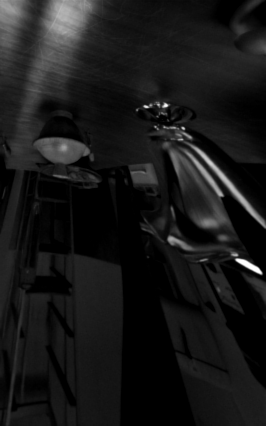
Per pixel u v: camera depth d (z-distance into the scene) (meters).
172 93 0.194
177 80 0.175
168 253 1.822
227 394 1.661
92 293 2.178
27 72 0.190
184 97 0.197
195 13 0.118
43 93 0.230
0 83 0.215
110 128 0.308
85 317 2.084
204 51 0.143
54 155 0.226
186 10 0.117
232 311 1.253
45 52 0.159
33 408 1.744
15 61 0.175
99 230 2.475
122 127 0.295
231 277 1.264
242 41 0.101
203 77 0.167
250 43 0.098
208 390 1.748
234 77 0.164
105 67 0.170
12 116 0.309
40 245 1.775
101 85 0.198
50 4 0.116
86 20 0.125
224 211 0.140
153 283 0.057
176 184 0.163
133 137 0.323
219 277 1.278
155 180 1.456
